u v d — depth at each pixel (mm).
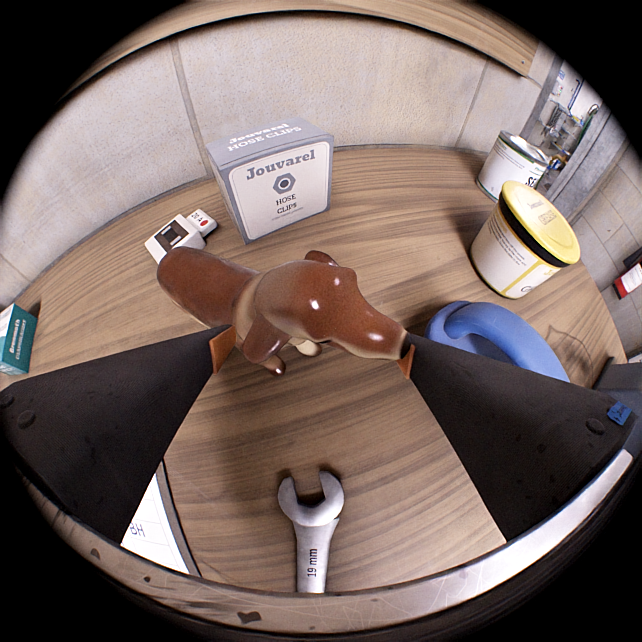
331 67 182
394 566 112
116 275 206
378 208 252
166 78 122
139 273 207
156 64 98
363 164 292
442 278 216
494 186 266
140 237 229
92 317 183
